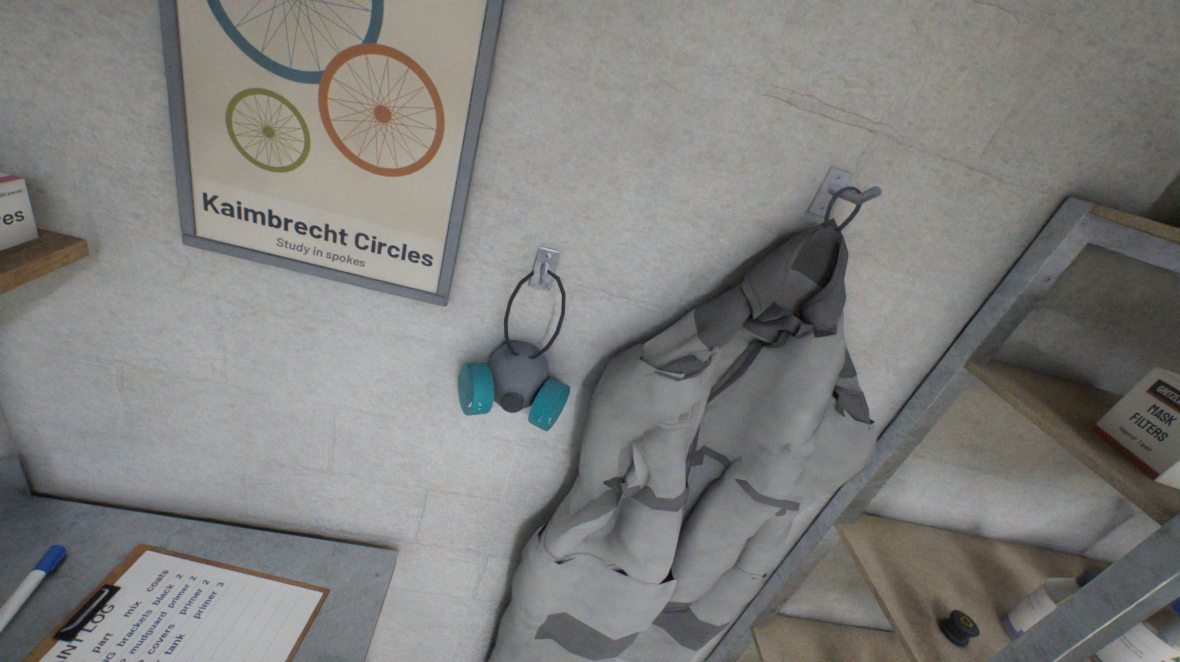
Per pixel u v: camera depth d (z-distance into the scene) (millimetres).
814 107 575
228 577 790
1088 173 625
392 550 942
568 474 857
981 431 840
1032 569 930
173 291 663
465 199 602
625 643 904
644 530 732
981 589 843
